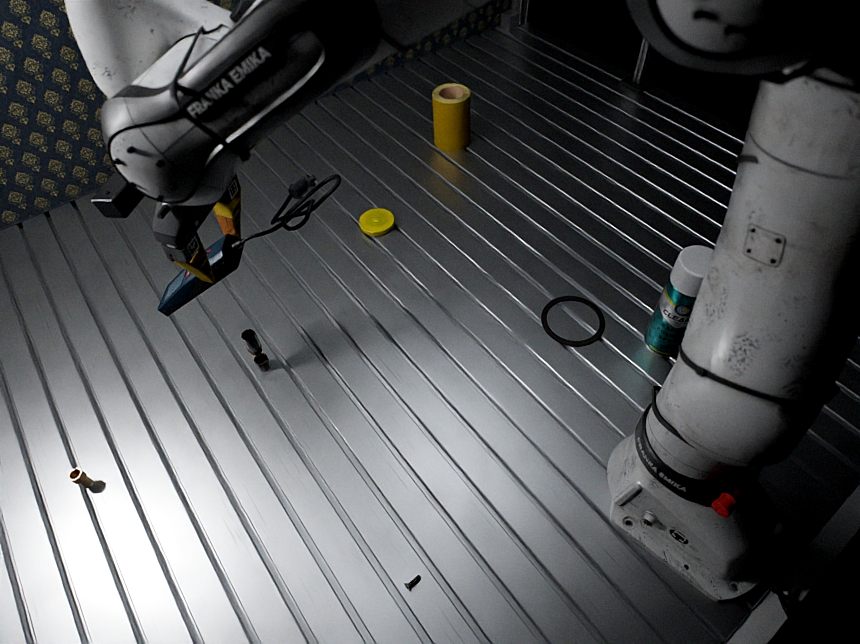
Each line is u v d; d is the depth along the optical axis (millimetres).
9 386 866
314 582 676
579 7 2649
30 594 676
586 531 705
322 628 645
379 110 1320
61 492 756
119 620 656
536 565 693
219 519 727
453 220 1073
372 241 1061
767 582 661
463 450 778
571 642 629
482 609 653
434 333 906
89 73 1025
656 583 665
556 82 1376
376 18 320
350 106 1342
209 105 363
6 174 1041
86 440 804
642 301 935
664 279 964
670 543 682
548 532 705
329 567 687
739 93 2631
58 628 652
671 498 635
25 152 1038
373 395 837
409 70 1443
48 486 762
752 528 627
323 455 779
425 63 1462
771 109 326
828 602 1385
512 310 931
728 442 407
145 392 852
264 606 661
